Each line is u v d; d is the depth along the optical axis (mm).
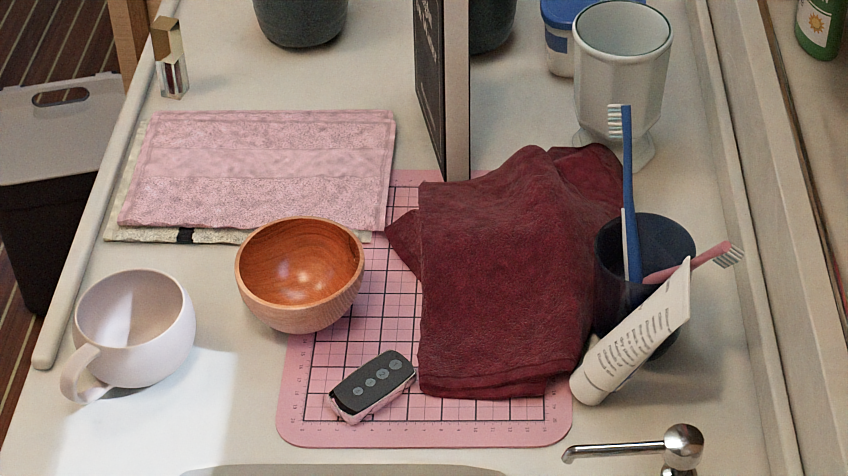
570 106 1284
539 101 1288
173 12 1357
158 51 1225
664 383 1014
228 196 1130
